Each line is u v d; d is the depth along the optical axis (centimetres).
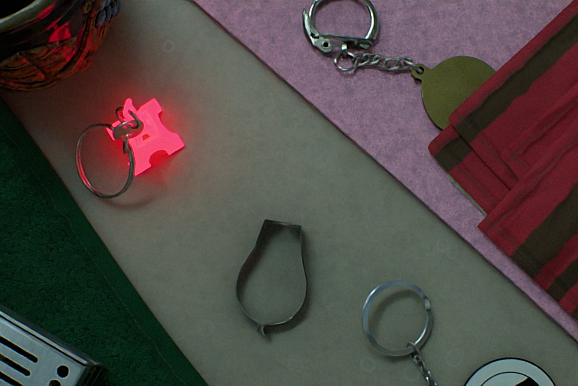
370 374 45.5
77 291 45.6
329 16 47.7
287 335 45.8
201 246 46.4
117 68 47.7
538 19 47.7
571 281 45.3
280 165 47.0
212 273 46.2
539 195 45.6
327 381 45.5
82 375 41.6
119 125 42.7
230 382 45.5
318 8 47.7
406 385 45.5
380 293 46.1
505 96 46.4
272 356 45.6
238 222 46.6
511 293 46.1
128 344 45.3
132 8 48.2
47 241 46.0
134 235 46.5
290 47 47.4
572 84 46.8
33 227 46.1
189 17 48.1
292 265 46.3
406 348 45.3
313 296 46.1
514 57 46.9
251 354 45.7
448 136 46.3
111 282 45.7
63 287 45.7
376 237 46.5
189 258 46.3
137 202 46.7
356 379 45.5
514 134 46.2
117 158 47.0
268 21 47.6
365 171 47.0
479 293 46.1
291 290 46.1
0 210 46.2
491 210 46.0
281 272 46.2
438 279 46.2
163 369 45.1
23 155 46.6
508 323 45.9
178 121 47.3
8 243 46.0
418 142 46.8
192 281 46.2
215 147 47.1
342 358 45.6
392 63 47.3
